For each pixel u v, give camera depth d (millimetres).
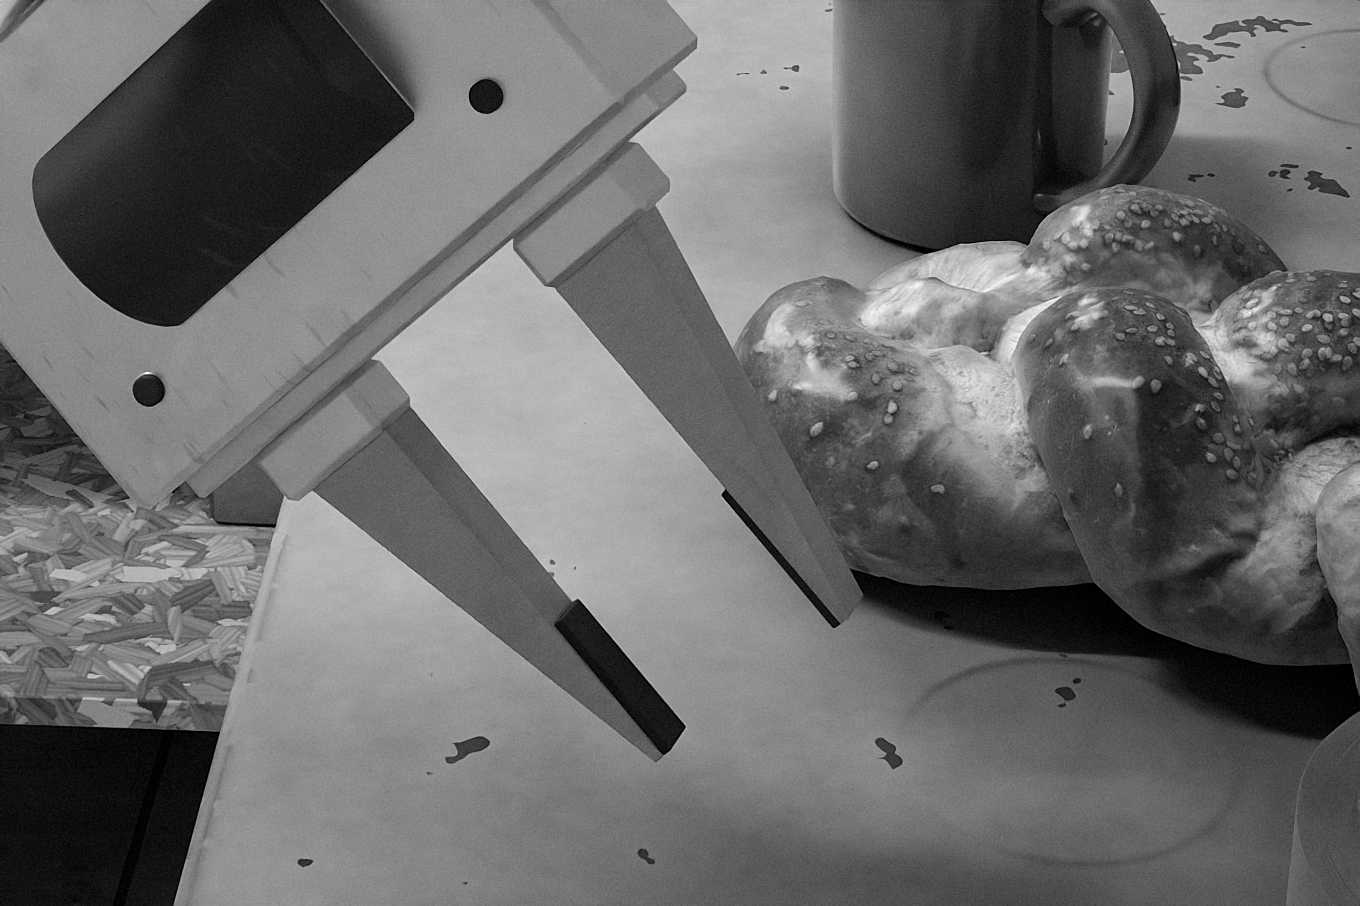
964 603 775
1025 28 896
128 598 1982
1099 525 727
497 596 630
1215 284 801
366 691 747
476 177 592
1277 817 701
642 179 607
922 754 723
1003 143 910
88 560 2020
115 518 2062
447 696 745
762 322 792
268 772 721
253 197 592
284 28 579
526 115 587
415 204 597
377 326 623
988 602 775
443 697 744
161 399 621
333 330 607
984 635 763
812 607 774
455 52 588
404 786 715
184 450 622
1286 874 684
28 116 618
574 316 901
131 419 625
